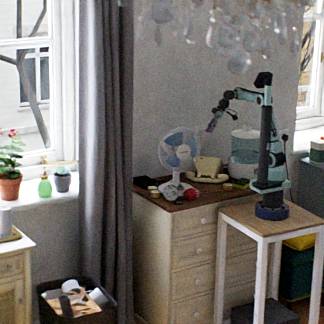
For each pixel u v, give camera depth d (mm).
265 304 4569
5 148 4280
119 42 4188
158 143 4628
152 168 4652
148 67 4459
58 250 4538
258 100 4204
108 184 4303
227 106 4375
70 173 4453
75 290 4180
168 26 4457
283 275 4910
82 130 4269
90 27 4052
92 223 4330
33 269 4486
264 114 4046
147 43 4415
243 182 4528
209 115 4767
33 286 4515
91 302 4048
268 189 4181
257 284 4169
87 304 4051
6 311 4212
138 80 4447
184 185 4455
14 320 4078
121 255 4424
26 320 4102
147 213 4445
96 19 4007
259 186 4139
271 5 4793
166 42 4478
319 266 4315
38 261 4489
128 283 4542
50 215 4452
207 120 4769
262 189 4140
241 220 4234
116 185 4327
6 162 4310
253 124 4963
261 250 4099
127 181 4373
